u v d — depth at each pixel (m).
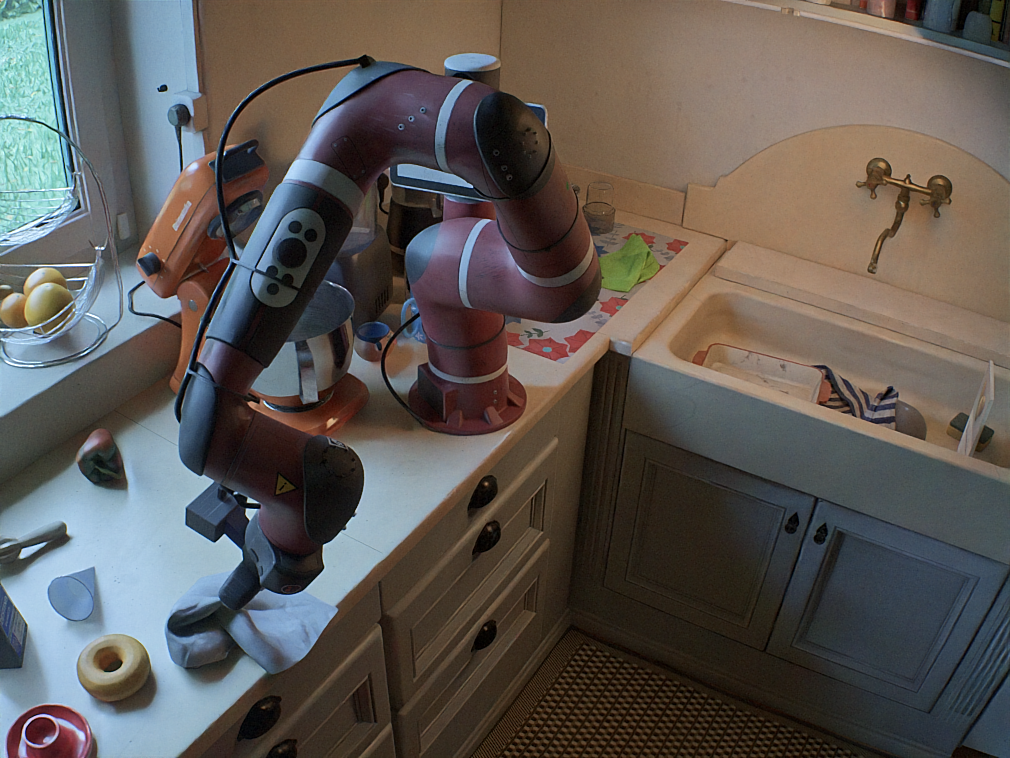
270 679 1.057
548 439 1.704
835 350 1.927
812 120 1.951
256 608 1.126
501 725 1.990
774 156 2.017
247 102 0.871
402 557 1.276
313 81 1.730
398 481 1.375
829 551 1.743
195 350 0.845
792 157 1.993
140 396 1.543
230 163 1.309
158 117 1.600
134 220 1.786
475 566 1.606
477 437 1.477
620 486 1.967
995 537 1.483
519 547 1.754
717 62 2.009
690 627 2.066
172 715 0.977
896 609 1.729
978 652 1.642
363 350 1.630
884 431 1.552
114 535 1.236
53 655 1.032
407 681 1.457
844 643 1.847
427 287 1.318
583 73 2.212
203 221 1.329
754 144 2.060
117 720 0.960
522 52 2.274
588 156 2.323
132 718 0.965
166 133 1.608
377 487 1.361
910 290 1.979
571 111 2.284
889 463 1.546
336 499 0.862
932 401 1.838
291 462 0.853
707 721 1.997
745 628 1.971
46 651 1.036
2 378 1.366
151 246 1.425
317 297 1.524
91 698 0.983
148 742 0.939
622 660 2.163
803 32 1.860
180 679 1.025
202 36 1.442
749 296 1.991
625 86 2.168
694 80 2.063
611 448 1.937
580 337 1.759
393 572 1.310
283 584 0.919
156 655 1.054
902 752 1.869
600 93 2.215
